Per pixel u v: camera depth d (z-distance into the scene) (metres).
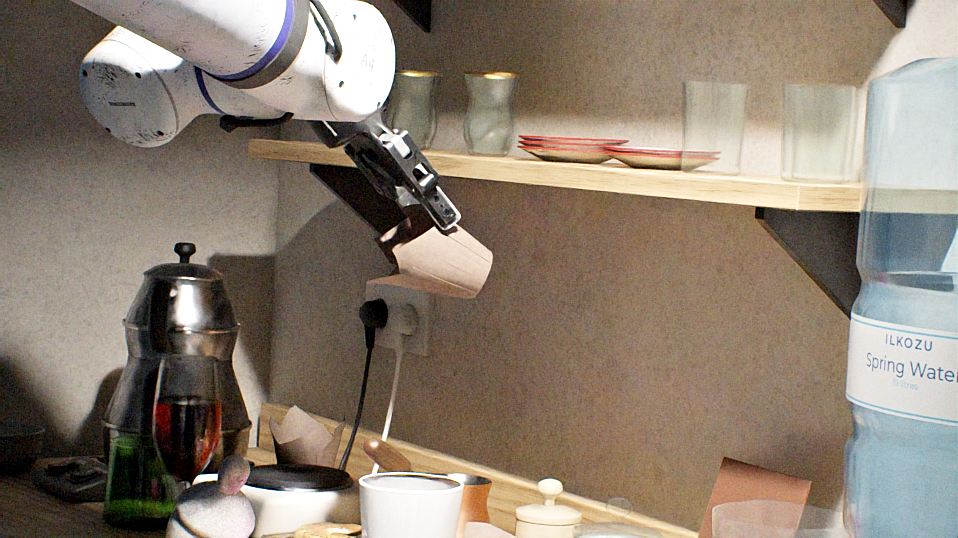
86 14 2.682
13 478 2.519
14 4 2.629
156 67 1.739
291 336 2.820
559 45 2.306
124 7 1.515
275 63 1.643
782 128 2.000
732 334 2.059
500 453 2.398
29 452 2.546
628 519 2.154
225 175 2.809
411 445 2.537
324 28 1.676
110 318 2.736
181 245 2.479
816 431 1.958
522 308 2.363
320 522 2.196
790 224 1.810
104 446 2.479
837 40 1.938
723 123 2.072
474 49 2.448
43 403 2.696
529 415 2.350
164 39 1.572
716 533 1.969
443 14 2.505
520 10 2.370
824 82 1.952
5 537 2.315
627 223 2.201
